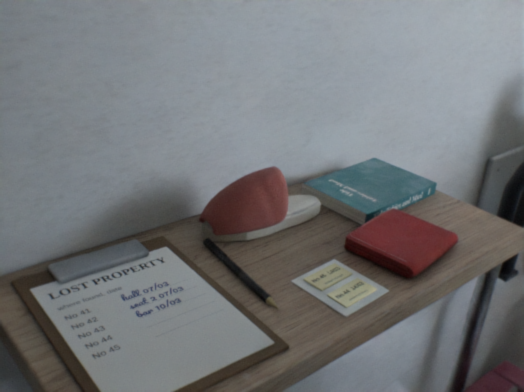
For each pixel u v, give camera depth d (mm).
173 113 661
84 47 564
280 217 697
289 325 555
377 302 598
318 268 644
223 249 668
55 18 536
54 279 588
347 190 788
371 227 701
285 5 705
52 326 525
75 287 577
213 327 537
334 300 592
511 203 945
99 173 629
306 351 525
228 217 664
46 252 624
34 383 484
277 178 689
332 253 676
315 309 580
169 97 649
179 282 596
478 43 1018
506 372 1134
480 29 1005
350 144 894
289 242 692
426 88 968
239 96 714
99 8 559
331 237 709
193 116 680
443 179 1125
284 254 667
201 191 734
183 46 635
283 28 717
